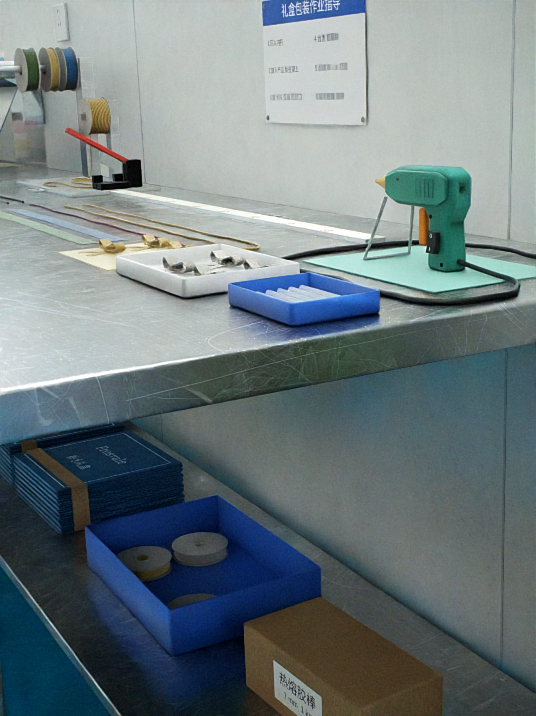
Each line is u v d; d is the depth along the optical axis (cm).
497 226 132.4
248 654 135.5
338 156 161.4
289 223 148.0
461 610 151.6
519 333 94.7
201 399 80.7
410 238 119.2
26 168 282.6
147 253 118.0
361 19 150.3
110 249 131.4
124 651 147.3
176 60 206.1
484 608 146.8
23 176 256.4
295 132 171.3
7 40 300.7
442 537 152.9
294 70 168.1
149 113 221.4
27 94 278.6
